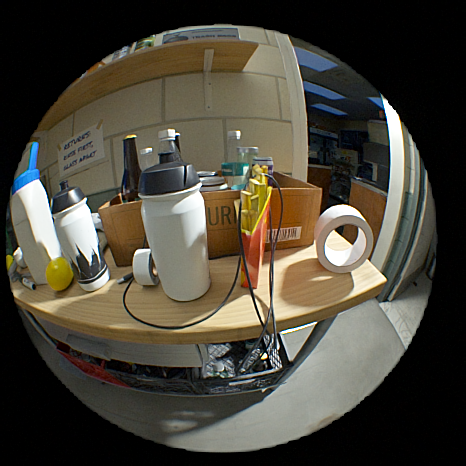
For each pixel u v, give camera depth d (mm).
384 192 1004
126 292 248
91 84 233
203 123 495
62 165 459
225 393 547
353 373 601
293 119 490
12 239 999
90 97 323
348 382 557
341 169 3328
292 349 924
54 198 164
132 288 257
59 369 527
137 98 410
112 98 384
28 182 156
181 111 464
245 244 198
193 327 196
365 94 1413
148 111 445
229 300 235
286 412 520
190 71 379
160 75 367
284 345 520
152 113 452
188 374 441
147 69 295
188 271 207
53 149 407
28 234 181
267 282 262
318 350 867
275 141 541
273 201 288
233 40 195
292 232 322
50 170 450
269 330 208
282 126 515
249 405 612
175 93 427
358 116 3013
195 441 369
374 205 1175
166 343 203
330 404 464
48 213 243
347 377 596
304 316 204
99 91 314
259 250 211
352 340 843
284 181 434
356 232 1498
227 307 224
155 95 418
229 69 382
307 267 284
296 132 515
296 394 621
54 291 224
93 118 405
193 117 481
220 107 471
